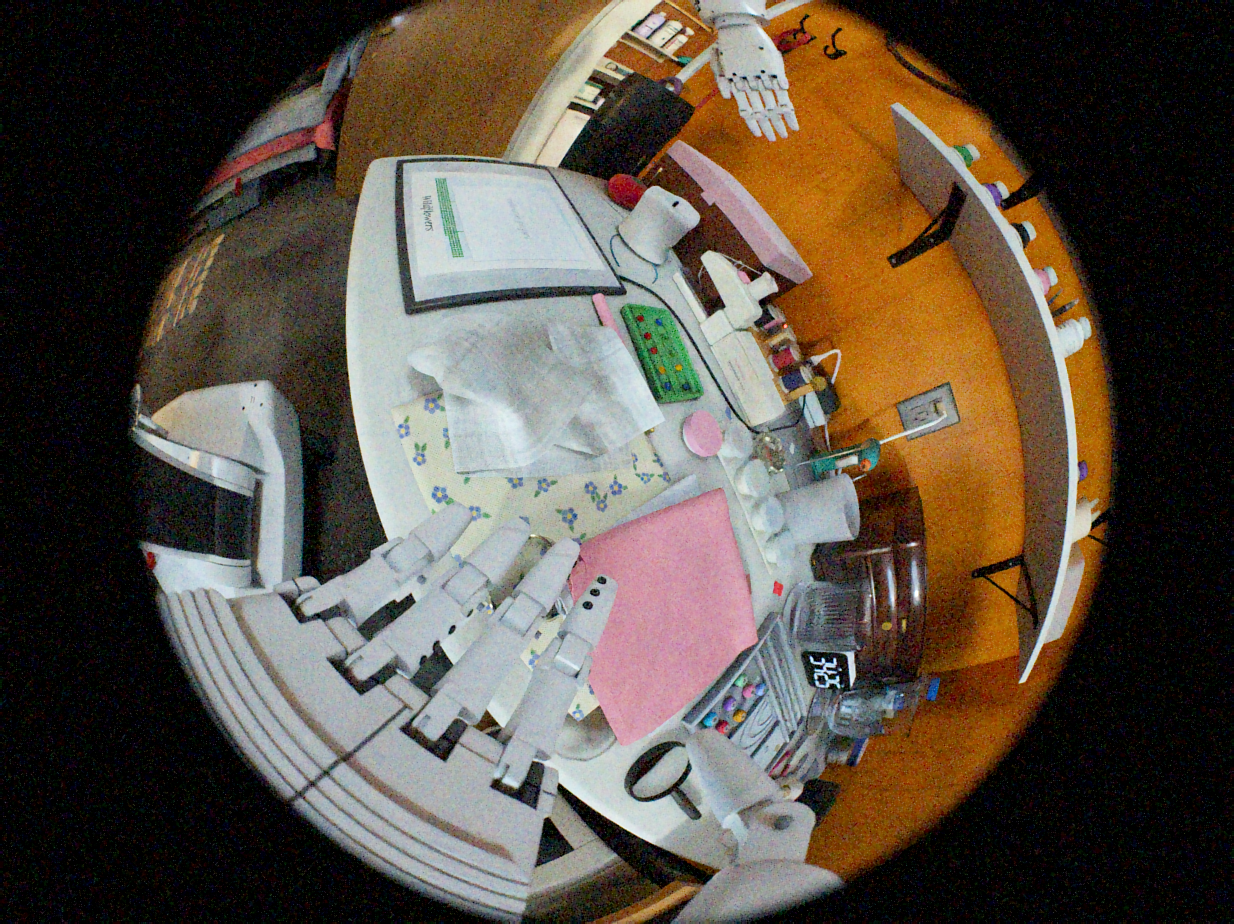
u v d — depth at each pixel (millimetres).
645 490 217
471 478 153
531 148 1027
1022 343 113
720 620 212
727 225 298
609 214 316
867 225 297
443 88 422
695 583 207
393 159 157
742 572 230
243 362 390
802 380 369
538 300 215
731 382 324
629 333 260
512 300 201
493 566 90
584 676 72
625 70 731
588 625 88
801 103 232
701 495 229
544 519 170
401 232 152
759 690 211
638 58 690
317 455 538
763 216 319
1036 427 121
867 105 142
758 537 277
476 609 81
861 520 341
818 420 432
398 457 134
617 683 150
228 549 143
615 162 408
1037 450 124
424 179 169
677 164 299
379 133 462
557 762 117
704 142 422
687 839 113
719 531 231
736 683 201
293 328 533
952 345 262
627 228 293
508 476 164
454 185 187
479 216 194
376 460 126
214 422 172
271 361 473
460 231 181
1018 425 181
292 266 515
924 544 221
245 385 233
